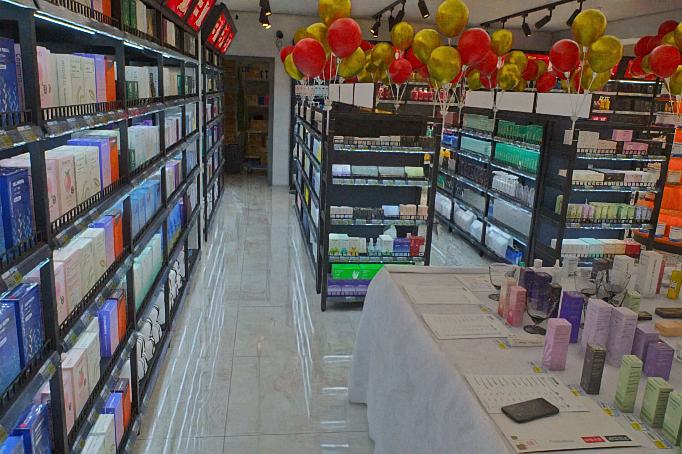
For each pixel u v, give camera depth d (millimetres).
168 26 3389
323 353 3481
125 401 2414
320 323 3924
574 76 5283
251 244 5791
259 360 3352
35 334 1429
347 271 4117
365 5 7449
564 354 1789
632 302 2195
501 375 1747
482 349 1927
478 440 1444
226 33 6723
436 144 3930
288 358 3395
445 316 2188
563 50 3958
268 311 4089
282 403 2909
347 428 2721
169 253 3437
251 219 6872
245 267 5051
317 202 4539
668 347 1757
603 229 4695
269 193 8598
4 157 2058
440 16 3704
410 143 3933
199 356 3365
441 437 1681
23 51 1316
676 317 2290
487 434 1420
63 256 1680
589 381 1653
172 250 3559
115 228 2211
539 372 1784
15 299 1328
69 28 2046
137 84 2574
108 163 2095
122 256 2260
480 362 1831
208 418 2747
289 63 4910
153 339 3205
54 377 1523
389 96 8929
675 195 6312
